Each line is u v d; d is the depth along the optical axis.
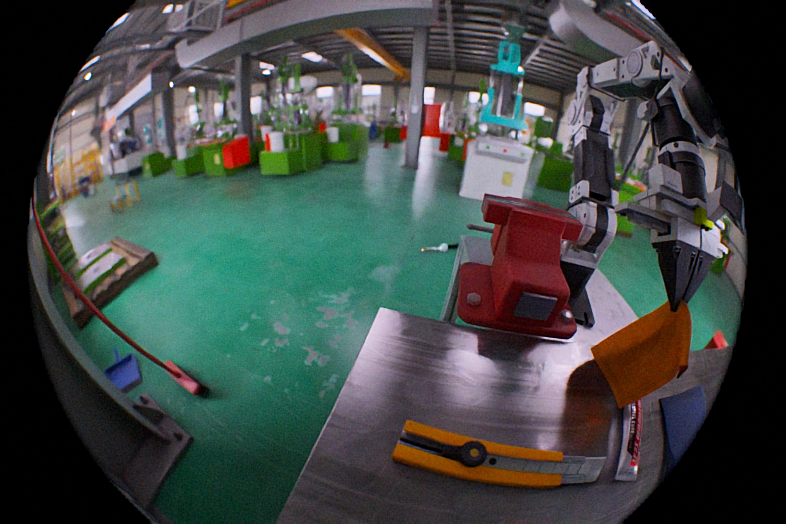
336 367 1.062
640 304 1.441
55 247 1.060
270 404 0.851
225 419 0.741
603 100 9.337
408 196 3.337
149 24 4.106
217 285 1.481
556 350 0.235
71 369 0.239
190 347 1.012
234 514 0.404
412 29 10.877
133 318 1.064
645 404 0.142
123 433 0.387
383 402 0.190
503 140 2.691
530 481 0.108
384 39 12.637
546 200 3.982
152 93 3.883
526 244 0.275
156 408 0.645
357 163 5.396
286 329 1.232
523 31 1.999
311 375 1.009
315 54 14.162
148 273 1.487
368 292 1.553
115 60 4.884
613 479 0.087
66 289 0.875
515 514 0.094
